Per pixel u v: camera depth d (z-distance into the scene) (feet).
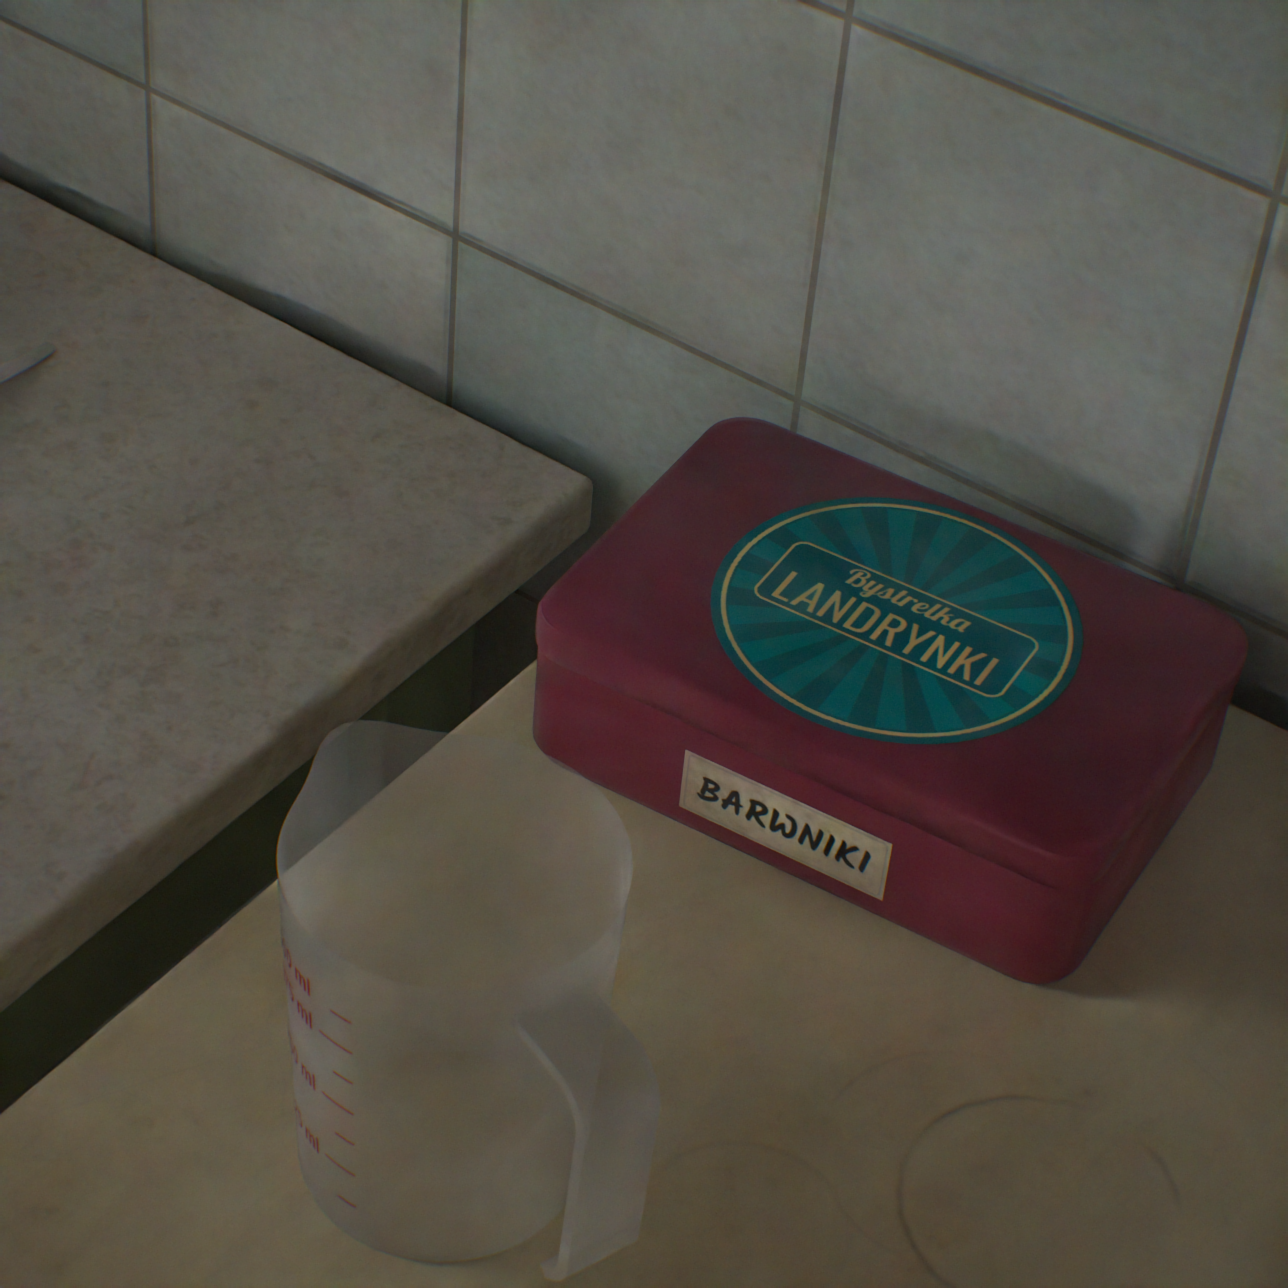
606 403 3.754
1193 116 3.039
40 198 4.210
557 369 3.774
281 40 3.761
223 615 3.494
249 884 3.779
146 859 3.238
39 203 4.079
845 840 2.982
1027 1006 2.961
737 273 3.513
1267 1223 2.785
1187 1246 2.759
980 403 3.398
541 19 3.488
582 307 3.692
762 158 3.400
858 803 2.946
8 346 3.840
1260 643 3.339
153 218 4.087
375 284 3.892
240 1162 2.750
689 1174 2.778
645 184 3.526
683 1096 2.845
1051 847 2.852
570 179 3.592
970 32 3.146
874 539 3.163
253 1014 2.881
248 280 4.037
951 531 3.182
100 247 4.014
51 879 3.169
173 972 2.913
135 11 3.893
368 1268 2.674
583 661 3.031
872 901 3.012
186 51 3.875
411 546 3.609
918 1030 2.928
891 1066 2.892
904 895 2.984
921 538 3.170
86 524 3.595
